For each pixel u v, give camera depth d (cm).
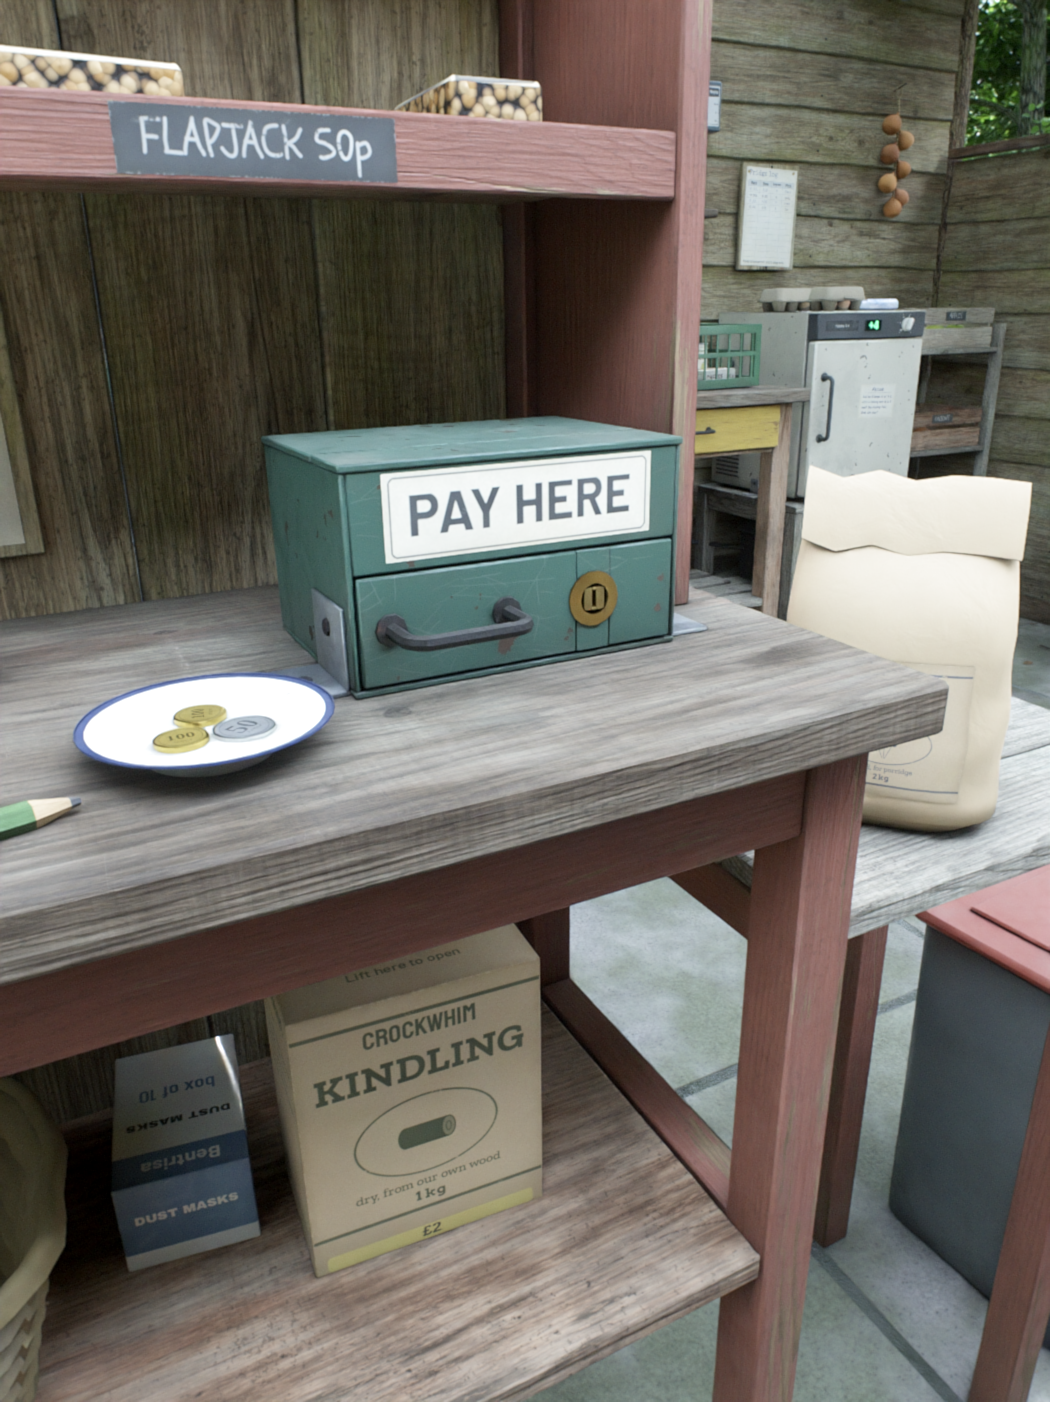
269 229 65.2
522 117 54.5
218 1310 62.8
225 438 68.0
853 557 66.3
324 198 65.4
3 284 59.5
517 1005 64.0
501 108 53.9
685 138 55.2
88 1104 78.5
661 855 50.4
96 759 40.0
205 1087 71.4
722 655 55.7
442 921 45.5
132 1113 69.1
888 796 68.3
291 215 65.5
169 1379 58.7
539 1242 67.2
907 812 68.2
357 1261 65.7
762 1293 66.7
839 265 359.0
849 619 65.9
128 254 61.9
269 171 46.5
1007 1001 105.7
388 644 49.6
